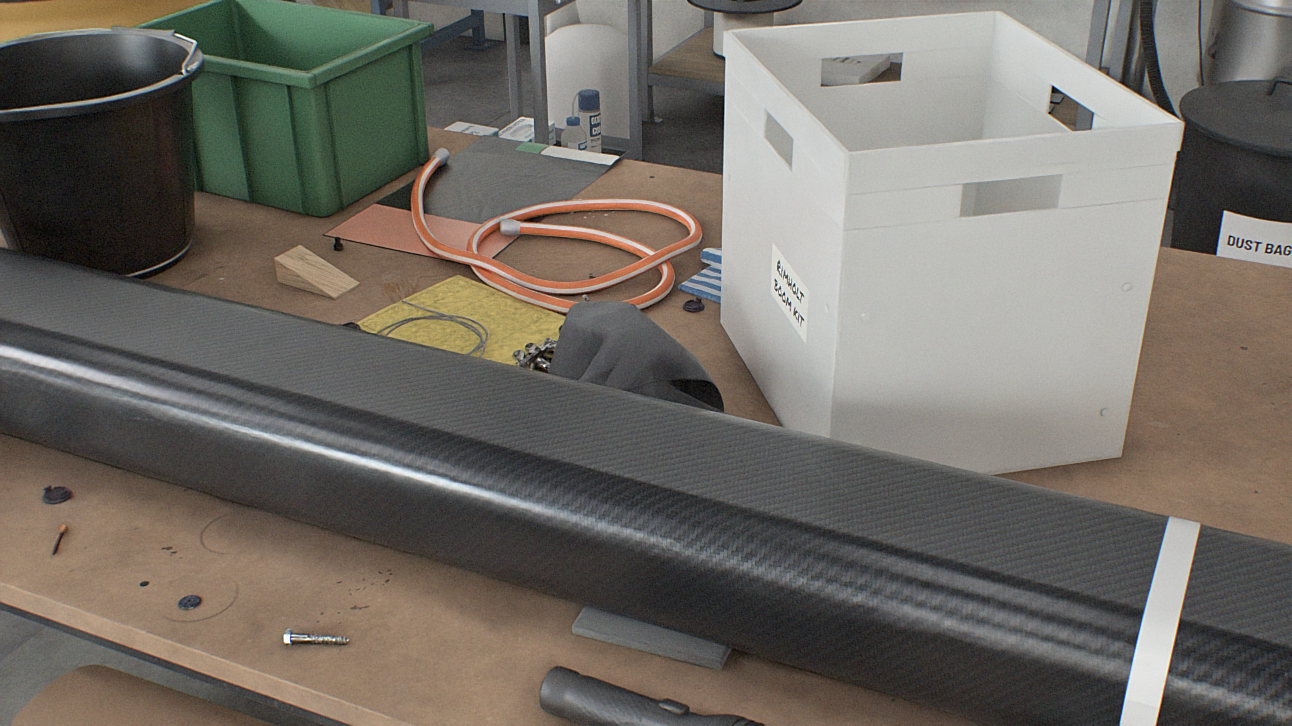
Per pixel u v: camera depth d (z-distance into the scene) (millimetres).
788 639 1164
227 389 1363
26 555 1378
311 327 1463
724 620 1185
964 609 1091
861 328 1367
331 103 2026
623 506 1201
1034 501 1184
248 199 2126
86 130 1754
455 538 1279
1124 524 1155
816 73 1661
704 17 5565
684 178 2220
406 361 1399
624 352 1525
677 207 2119
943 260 1352
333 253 1982
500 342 1743
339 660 1243
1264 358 1707
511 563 1262
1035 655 1070
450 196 2158
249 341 1437
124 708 1796
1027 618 1075
